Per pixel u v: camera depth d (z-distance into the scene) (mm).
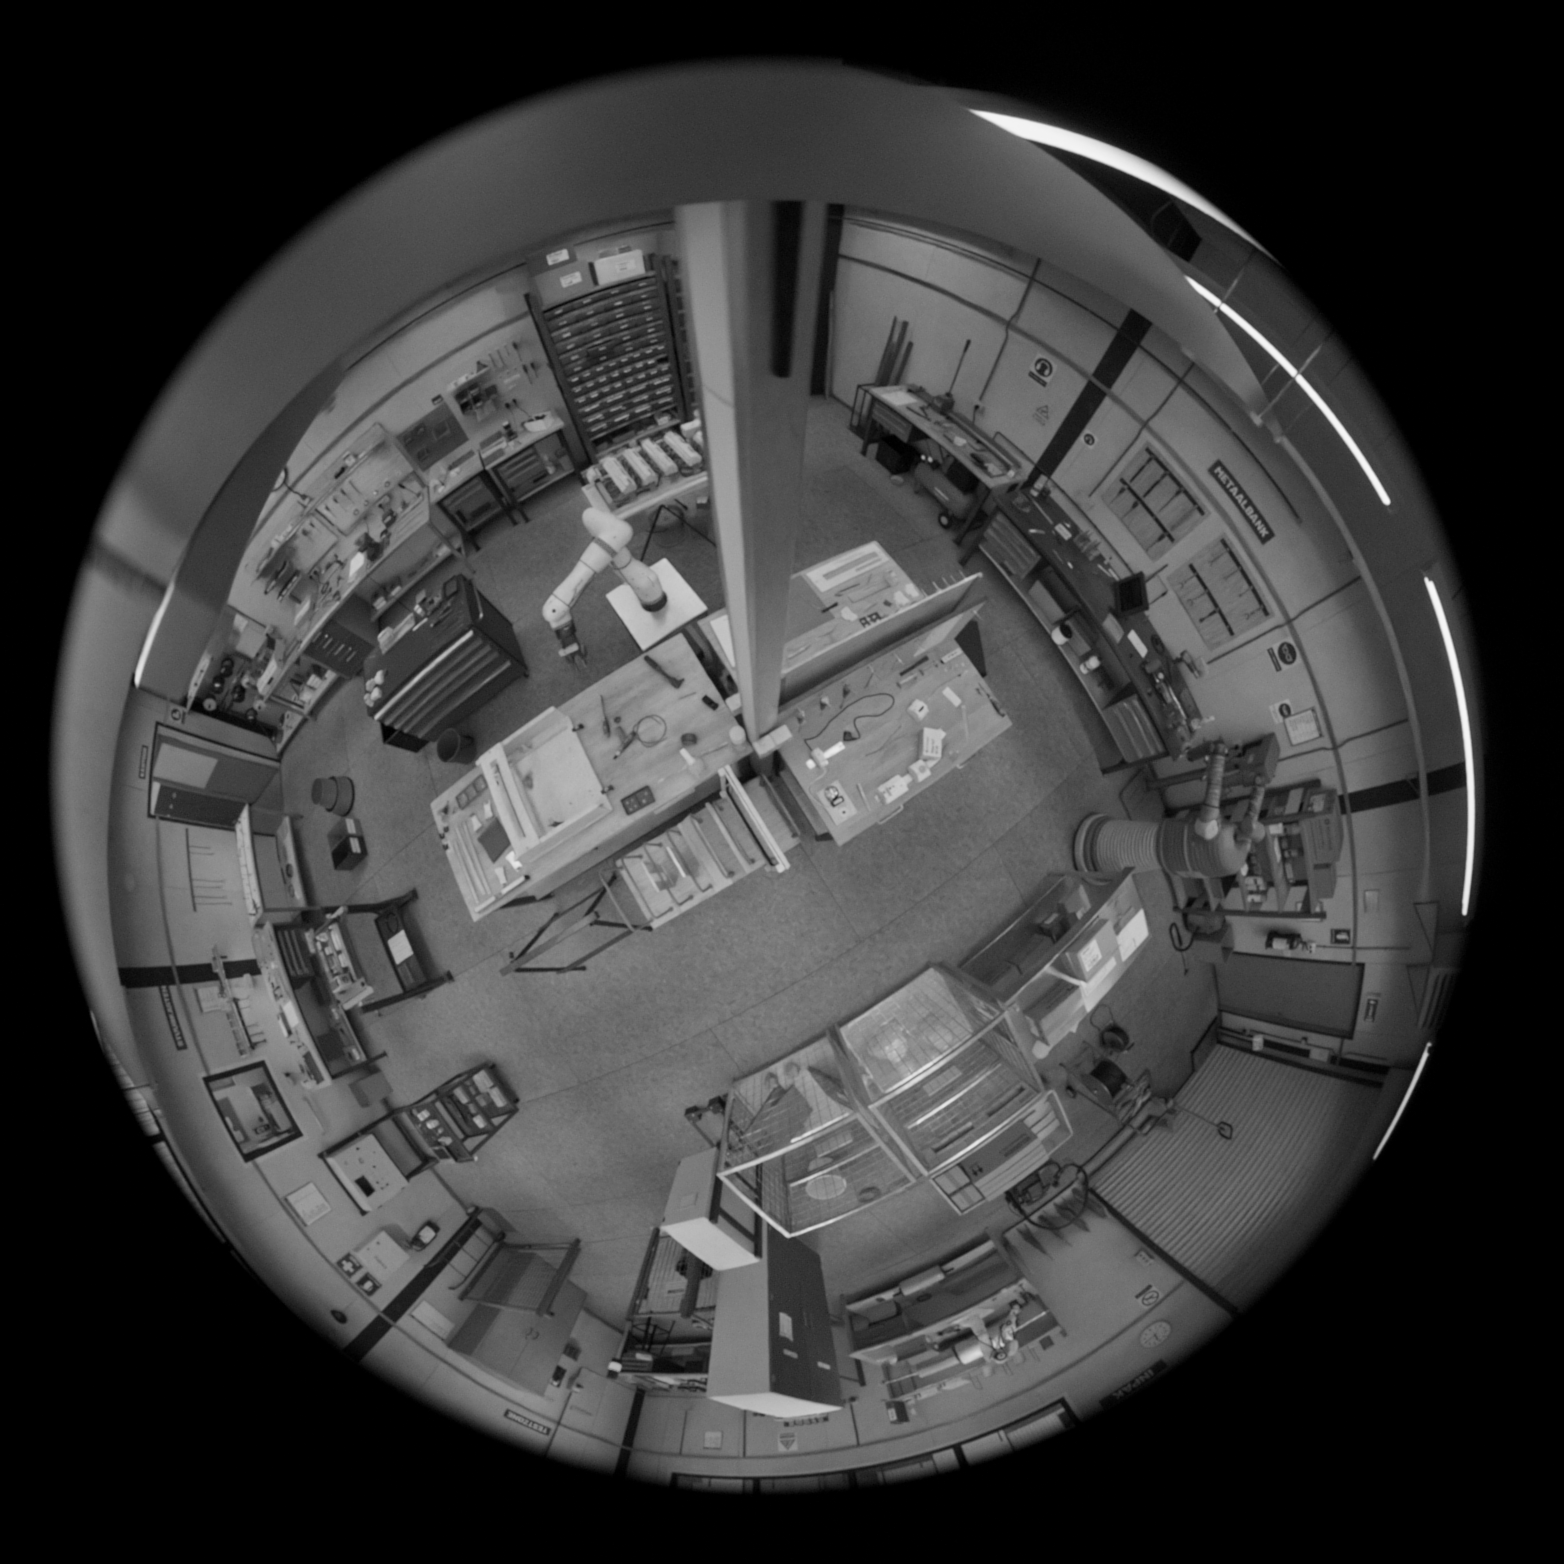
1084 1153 2103
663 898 2224
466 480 2400
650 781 1901
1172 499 1413
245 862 1675
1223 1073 1748
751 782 2352
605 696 1977
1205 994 2386
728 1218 1205
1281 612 1018
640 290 1547
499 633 2477
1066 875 2433
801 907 2630
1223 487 990
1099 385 1280
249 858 1688
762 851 2265
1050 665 3000
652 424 3078
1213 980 2412
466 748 2639
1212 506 1156
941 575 3130
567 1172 2123
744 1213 1355
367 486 1828
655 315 1841
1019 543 2418
